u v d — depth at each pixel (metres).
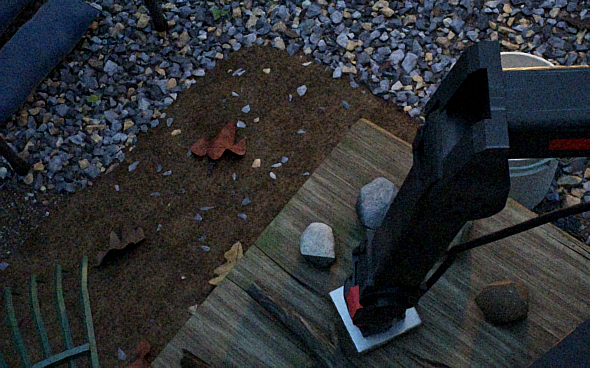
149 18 2.101
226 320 1.038
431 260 0.803
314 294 1.036
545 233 1.030
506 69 0.610
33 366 0.751
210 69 2.010
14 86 1.981
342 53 1.986
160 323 1.750
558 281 1.002
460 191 0.636
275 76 1.972
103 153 1.951
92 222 1.873
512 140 0.601
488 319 0.994
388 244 0.805
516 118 0.591
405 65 1.941
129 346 1.738
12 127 2.022
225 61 2.009
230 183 1.868
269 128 1.914
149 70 2.035
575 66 0.605
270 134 1.907
